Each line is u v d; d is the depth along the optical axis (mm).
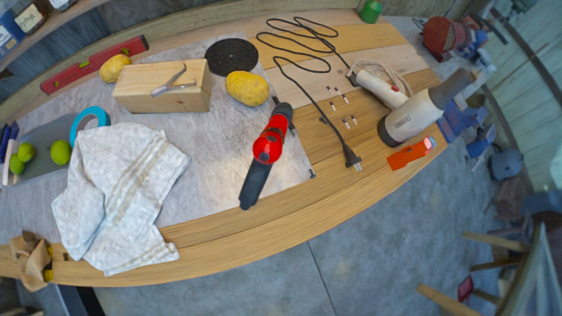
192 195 336
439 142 391
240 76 378
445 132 391
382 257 938
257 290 880
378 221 1058
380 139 395
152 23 474
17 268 177
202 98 358
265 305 832
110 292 770
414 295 747
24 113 407
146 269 264
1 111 360
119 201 276
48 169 330
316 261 961
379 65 486
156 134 370
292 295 862
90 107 390
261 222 318
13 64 323
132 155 329
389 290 811
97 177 273
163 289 845
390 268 891
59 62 416
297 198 341
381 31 597
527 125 740
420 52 657
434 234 960
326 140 392
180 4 508
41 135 371
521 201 703
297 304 831
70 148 341
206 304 823
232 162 368
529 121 709
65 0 256
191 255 286
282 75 469
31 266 167
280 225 316
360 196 338
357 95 449
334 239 1021
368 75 413
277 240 303
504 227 800
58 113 408
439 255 867
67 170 330
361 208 326
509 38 759
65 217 257
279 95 441
